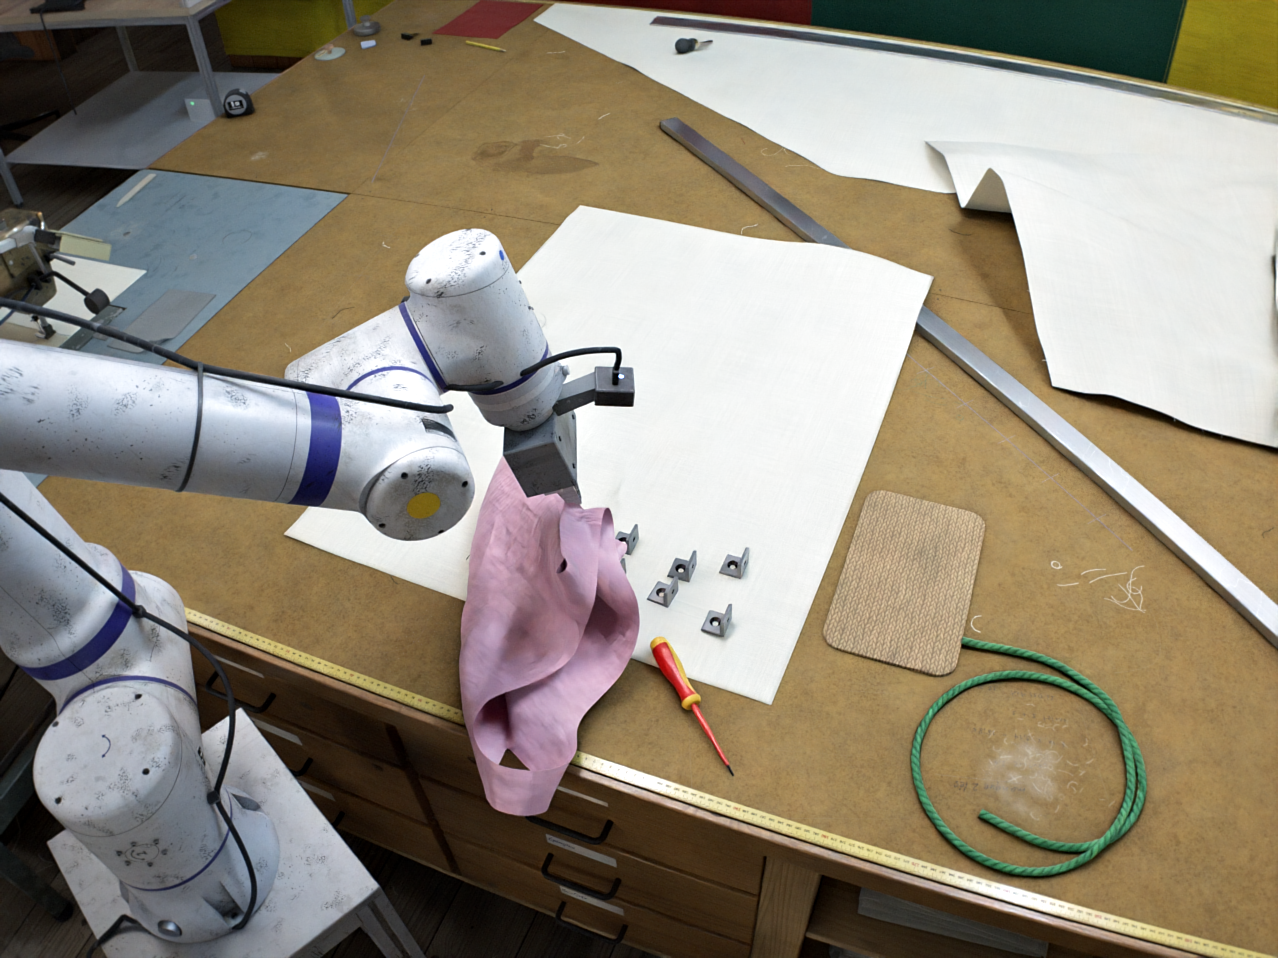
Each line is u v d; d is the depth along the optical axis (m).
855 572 1.291
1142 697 1.138
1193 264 1.654
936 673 1.176
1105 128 2.182
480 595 1.244
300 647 1.248
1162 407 1.463
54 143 3.840
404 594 1.303
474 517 1.393
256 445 0.764
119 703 0.965
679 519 1.373
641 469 1.445
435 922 1.796
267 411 0.773
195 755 0.996
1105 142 2.131
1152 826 1.022
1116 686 1.151
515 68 2.513
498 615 1.217
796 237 1.868
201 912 1.038
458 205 2.011
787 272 1.783
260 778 1.216
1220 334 1.548
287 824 1.170
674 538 1.349
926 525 1.342
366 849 1.904
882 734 1.127
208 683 1.458
